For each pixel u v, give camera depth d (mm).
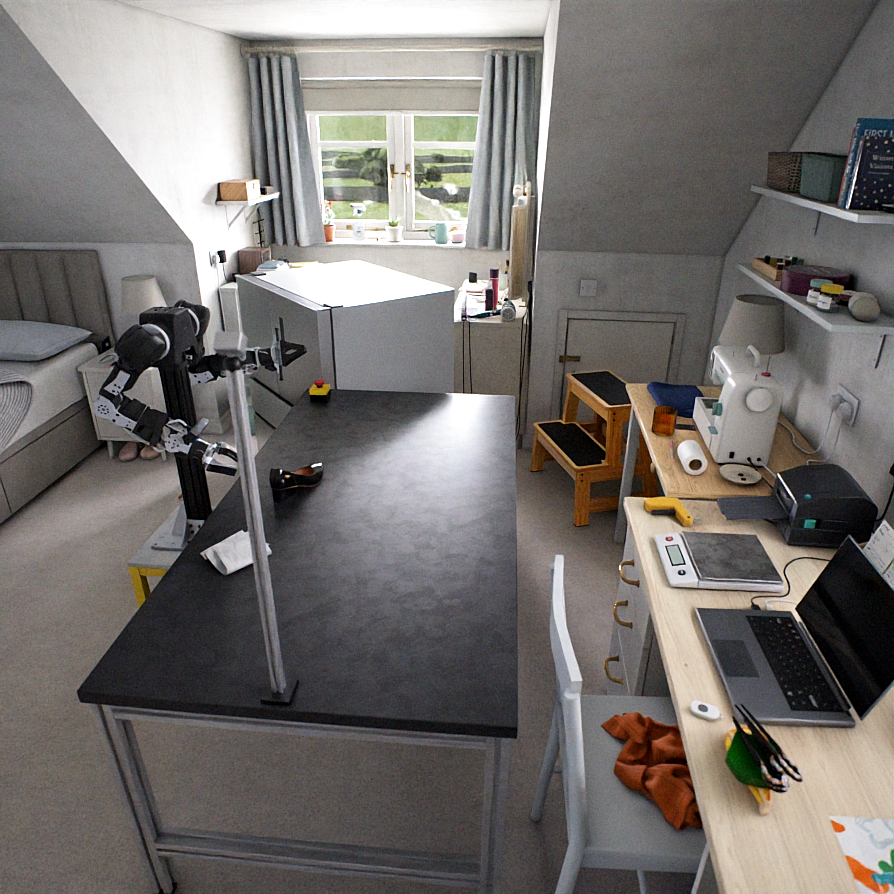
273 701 1288
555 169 2829
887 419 1832
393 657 1412
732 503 1829
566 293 3543
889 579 1495
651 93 2377
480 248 4564
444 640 1460
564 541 3078
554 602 1317
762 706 1234
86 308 3764
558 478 3624
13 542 3031
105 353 3741
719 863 980
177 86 3351
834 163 1815
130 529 3141
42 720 2120
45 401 3364
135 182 3112
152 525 3175
